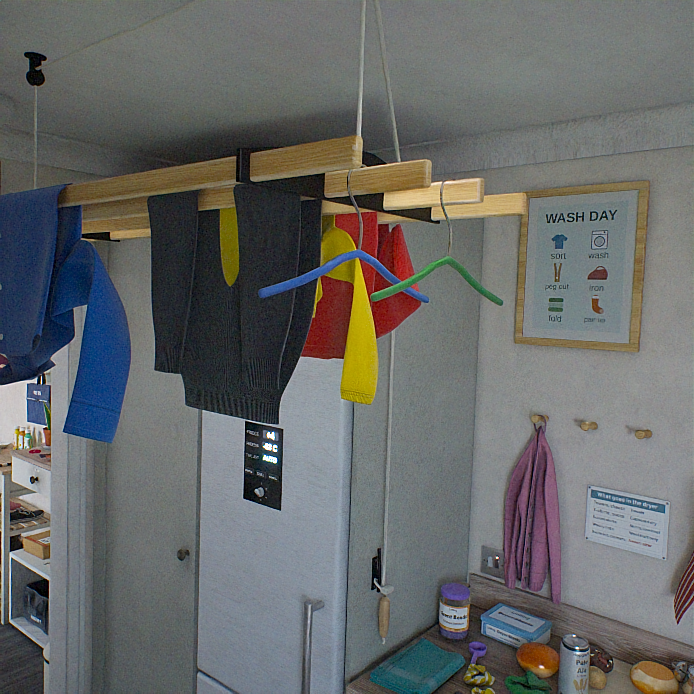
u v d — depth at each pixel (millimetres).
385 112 1717
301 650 1688
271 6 1117
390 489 1702
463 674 1645
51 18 1200
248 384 851
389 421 1618
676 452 1664
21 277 1030
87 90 1619
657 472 1694
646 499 1707
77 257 968
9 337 1067
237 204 875
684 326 1643
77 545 2333
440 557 1924
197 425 1954
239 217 874
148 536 2152
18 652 3317
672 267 1657
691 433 1641
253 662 1810
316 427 1631
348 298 1054
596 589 1805
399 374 1697
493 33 1197
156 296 996
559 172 1837
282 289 671
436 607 1926
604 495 1776
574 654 1506
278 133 1973
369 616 1668
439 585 1931
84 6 1144
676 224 1648
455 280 1882
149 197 1008
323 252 980
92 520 2383
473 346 1991
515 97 1558
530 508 1845
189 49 1325
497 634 1816
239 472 1825
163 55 1364
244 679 1837
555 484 1837
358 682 1595
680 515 1663
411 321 1723
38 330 941
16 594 3556
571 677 1512
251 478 1789
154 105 1727
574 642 1529
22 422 4060
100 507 2327
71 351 2266
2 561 3568
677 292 1651
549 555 1820
